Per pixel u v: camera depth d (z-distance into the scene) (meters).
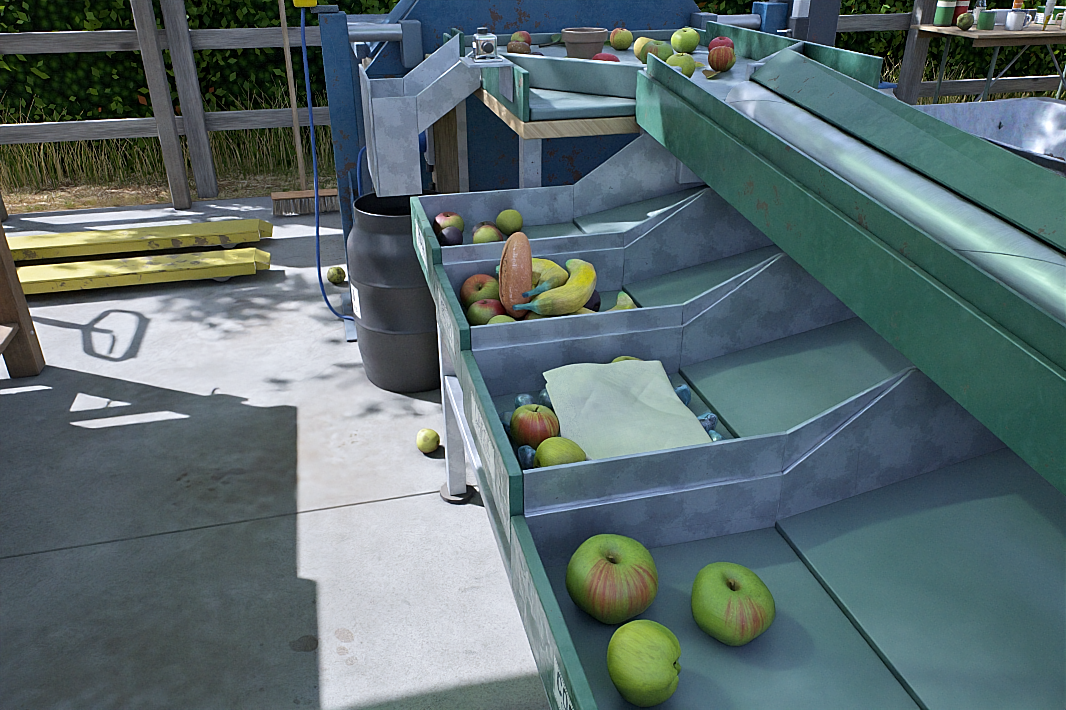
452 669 1.462
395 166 2.029
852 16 4.549
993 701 0.762
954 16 4.366
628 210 1.698
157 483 1.958
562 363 1.197
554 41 2.501
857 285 1.019
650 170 1.709
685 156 1.460
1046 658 0.790
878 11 5.399
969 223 1.110
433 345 2.271
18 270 2.965
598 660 0.828
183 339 2.652
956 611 0.854
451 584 1.653
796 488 0.995
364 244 2.157
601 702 0.783
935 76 5.657
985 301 0.835
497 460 0.950
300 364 2.497
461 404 1.639
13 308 2.328
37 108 4.209
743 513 0.992
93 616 1.577
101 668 1.465
